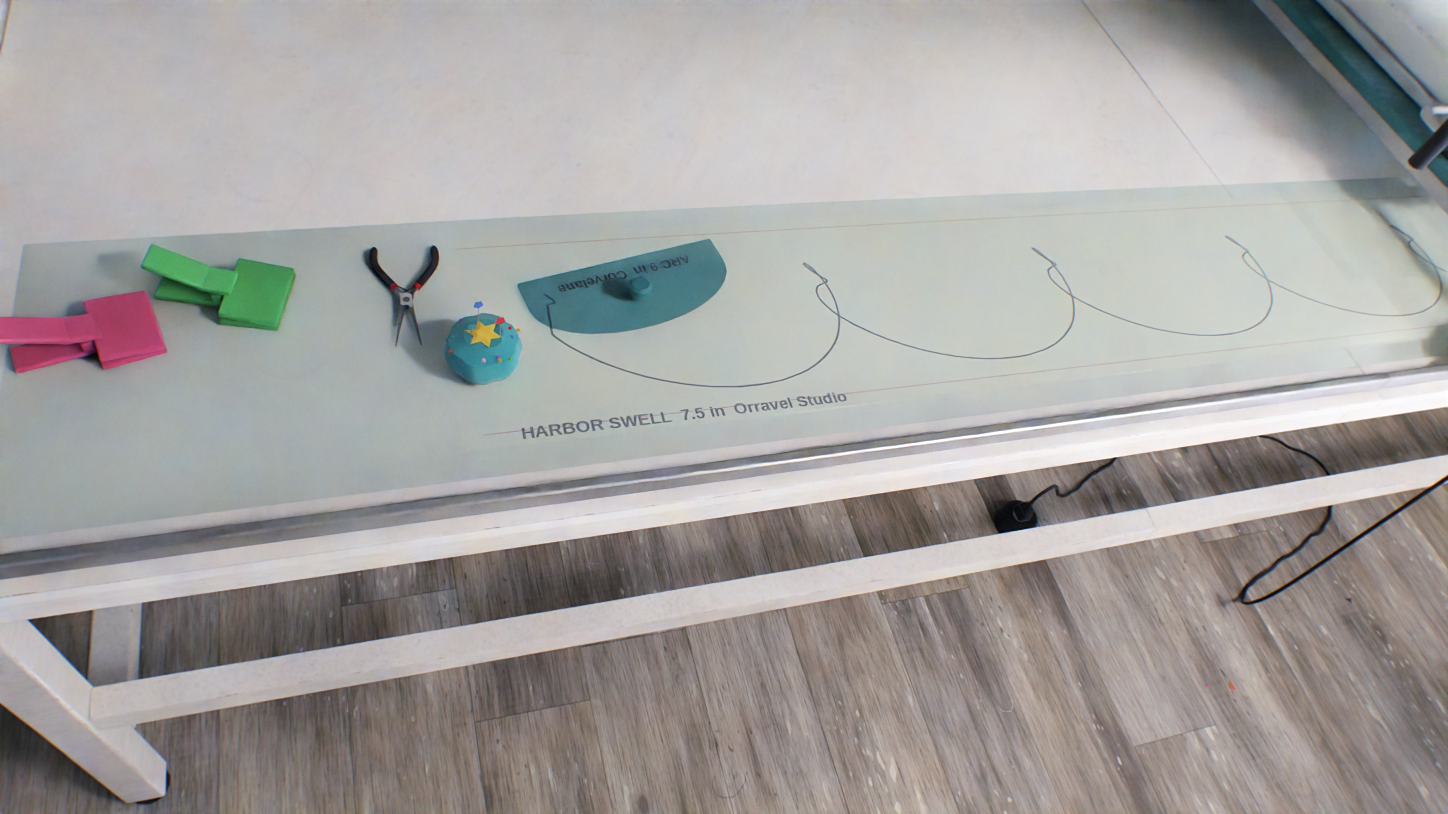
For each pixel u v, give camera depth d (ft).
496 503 2.698
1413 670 6.152
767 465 2.934
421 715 4.855
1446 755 5.838
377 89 3.659
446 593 5.244
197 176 3.247
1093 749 5.430
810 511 5.982
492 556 5.418
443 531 2.684
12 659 2.992
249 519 2.596
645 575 5.528
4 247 2.941
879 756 5.179
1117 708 5.605
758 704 5.219
